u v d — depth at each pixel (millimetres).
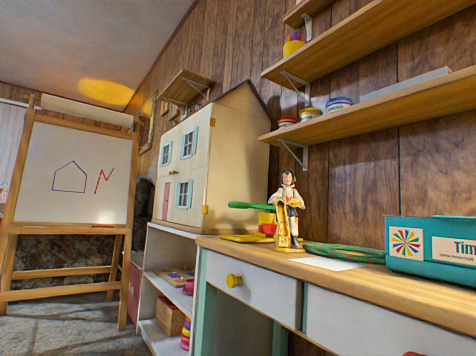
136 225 1908
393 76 714
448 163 585
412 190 639
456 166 572
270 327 950
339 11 901
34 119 1298
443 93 499
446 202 579
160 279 1166
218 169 904
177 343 1071
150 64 3215
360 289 336
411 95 514
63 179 1307
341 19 889
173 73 2491
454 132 583
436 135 611
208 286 720
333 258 528
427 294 303
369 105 579
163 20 2438
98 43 2851
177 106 2174
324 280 383
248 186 974
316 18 989
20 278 1385
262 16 1308
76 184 1336
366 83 780
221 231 882
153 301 1307
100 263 1777
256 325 914
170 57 2660
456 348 262
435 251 369
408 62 686
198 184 908
